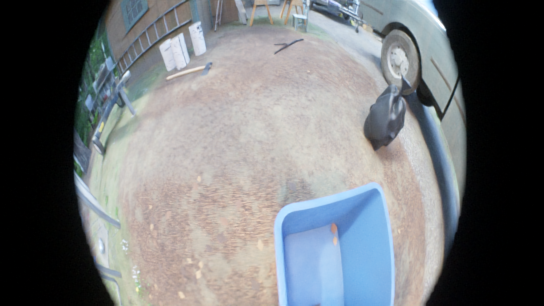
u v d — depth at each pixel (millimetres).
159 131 853
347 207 384
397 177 624
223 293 403
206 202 611
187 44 1878
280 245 261
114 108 1404
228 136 803
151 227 493
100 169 600
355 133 808
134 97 1293
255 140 786
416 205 482
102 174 574
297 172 689
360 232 371
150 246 437
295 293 410
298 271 461
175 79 1246
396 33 766
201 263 459
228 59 1314
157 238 474
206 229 546
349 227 446
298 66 1196
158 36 1477
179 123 878
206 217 574
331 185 647
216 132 821
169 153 749
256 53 1348
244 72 1148
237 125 843
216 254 493
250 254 504
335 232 528
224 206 606
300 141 779
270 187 654
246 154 743
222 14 2180
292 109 903
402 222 467
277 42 1518
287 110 899
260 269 471
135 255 362
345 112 903
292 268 469
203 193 633
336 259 467
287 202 617
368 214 344
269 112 891
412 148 735
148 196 588
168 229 515
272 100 948
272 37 1624
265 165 710
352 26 3065
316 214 355
